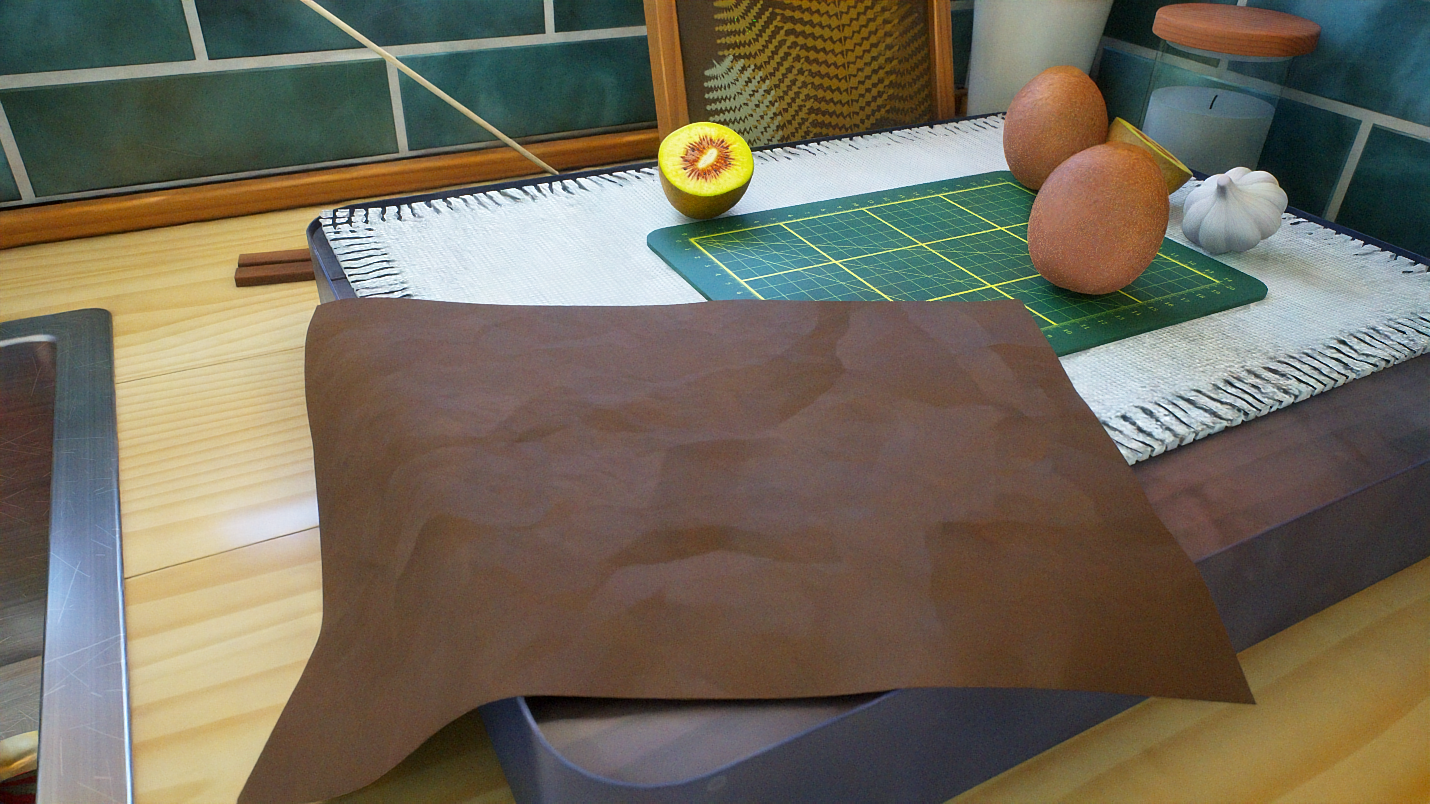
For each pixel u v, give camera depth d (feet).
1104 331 1.326
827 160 1.896
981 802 0.936
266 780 0.925
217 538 1.215
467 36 2.150
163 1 1.856
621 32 2.314
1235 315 1.400
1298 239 1.636
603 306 1.356
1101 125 1.676
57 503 1.251
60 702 0.991
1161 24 1.909
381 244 1.497
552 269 1.455
